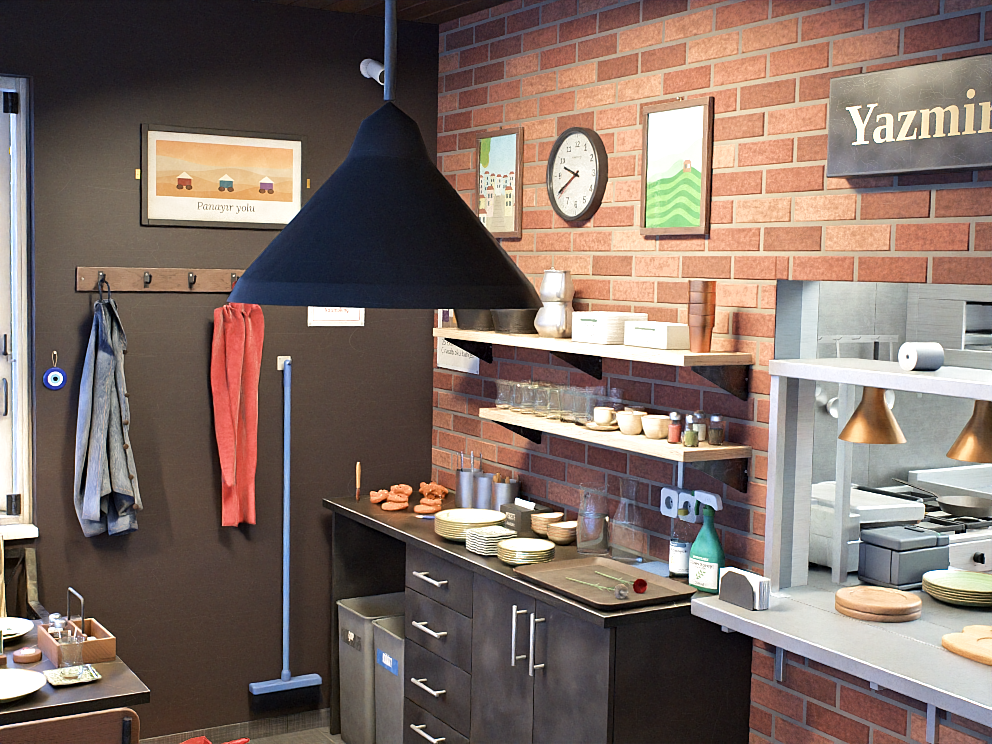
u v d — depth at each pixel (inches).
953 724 114.43
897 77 114.95
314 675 190.37
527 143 173.71
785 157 130.97
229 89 178.81
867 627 121.86
